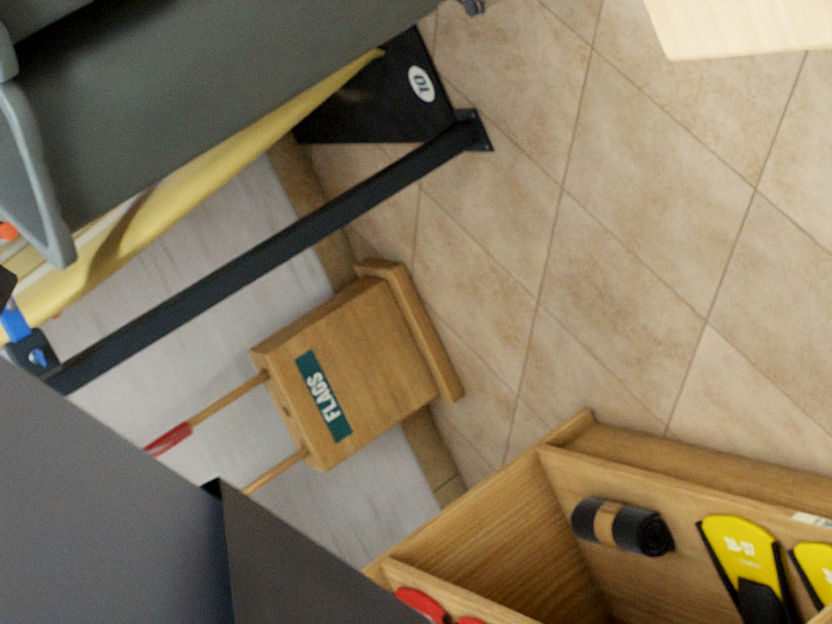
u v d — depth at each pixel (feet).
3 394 0.226
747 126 7.320
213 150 9.165
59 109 5.961
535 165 8.934
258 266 8.606
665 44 2.377
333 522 11.642
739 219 7.728
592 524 9.188
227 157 9.020
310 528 11.554
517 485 9.691
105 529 0.215
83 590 0.199
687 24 2.314
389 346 11.057
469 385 11.138
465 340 10.812
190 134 6.472
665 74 7.593
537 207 9.155
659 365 9.009
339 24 6.708
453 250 10.258
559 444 9.819
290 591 0.223
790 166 7.231
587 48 7.975
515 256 9.658
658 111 7.786
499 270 9.911
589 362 9.623
